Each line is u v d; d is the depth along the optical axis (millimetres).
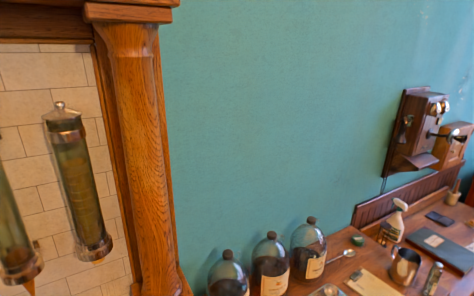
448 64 1510
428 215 1894
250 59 853
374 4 1050
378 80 1231
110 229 765
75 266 750
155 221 689
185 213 932
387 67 1232
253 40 835
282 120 1014
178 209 912
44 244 686
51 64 567
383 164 1526
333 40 1005
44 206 655
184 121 811
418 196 1943
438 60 1440
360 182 1465
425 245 1569
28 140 592
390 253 1277
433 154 1788
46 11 527
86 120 637
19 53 534
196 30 736
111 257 798
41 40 541
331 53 1023
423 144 1407
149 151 618
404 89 1352
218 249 1079
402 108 1382
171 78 747
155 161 638
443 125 1735
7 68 533
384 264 1293
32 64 551
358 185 1465
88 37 578
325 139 1183
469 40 1538
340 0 956
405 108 1377
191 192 915
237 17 783
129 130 591
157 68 686
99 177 699
